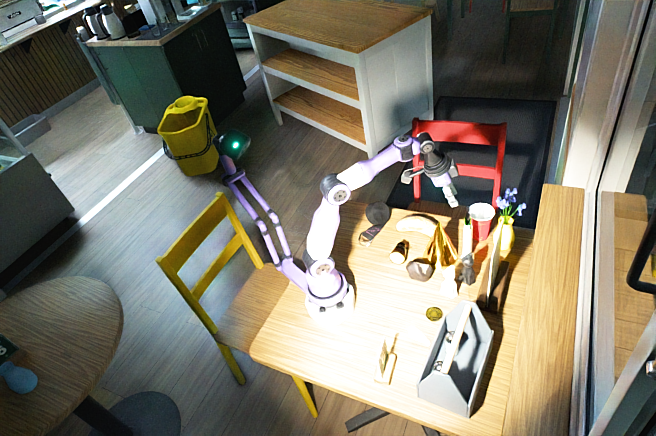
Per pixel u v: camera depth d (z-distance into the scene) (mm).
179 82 3419
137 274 2689
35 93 4629
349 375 1149
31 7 4503
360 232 1536
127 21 3384
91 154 3993
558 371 838
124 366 2203
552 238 1078
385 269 1391
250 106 4120
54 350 1396
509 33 3998
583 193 1172
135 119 3966
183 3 3716
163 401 1999
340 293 1228
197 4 3734
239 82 4066
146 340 2299
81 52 5003
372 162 1049
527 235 1387
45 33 4626
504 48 3734
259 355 1244
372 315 1273
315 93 3492
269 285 1822
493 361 1105
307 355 1215
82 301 1537
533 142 2925
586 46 1344
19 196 2881
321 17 2858
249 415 1894
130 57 3433
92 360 1339
